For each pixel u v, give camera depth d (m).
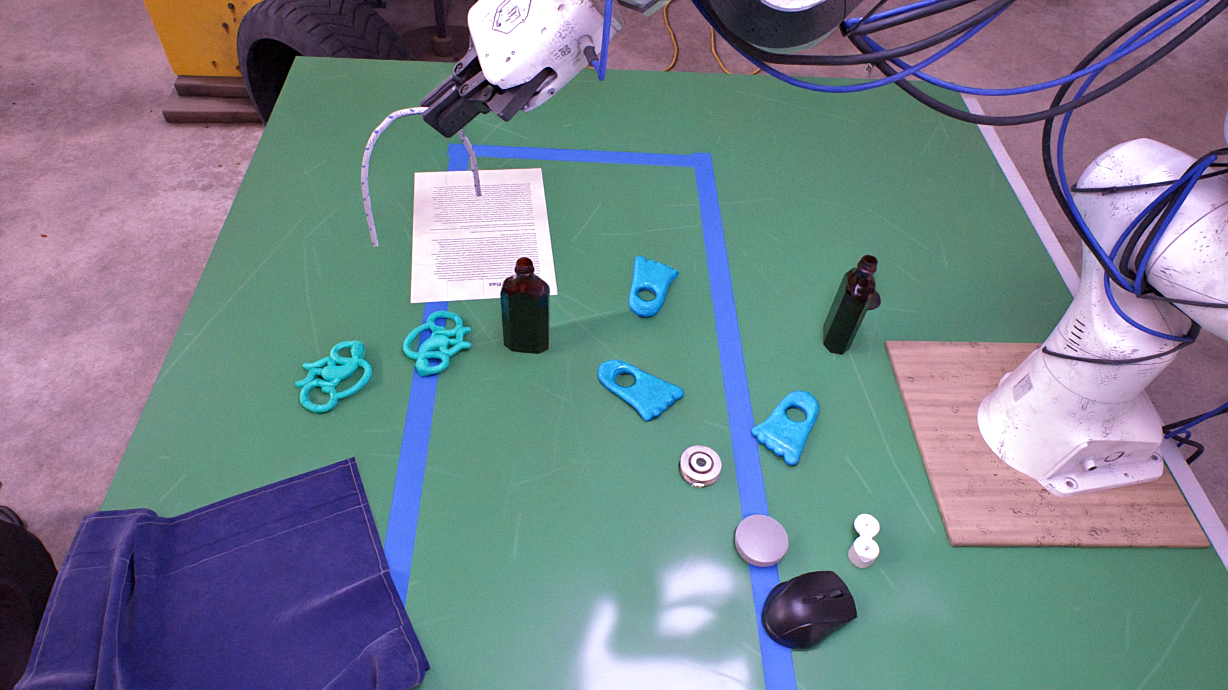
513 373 1.042
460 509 0.910
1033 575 0.899
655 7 0.588
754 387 1.050
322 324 1.076
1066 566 0.909
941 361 1.085
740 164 1.364
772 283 1.179
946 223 1.293
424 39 2.873
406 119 1.390
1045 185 2.571
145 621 0.799
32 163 2.346
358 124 1.372
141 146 2.427
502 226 1.225
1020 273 1.225
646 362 1.067
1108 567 0.912
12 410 1.796
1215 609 0.887
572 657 0.810
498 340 1.077
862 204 1.312
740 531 0.891
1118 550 0.926
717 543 0.901
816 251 1.231
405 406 0.998
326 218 1.213
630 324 1.110
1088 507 0.949
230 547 0.862
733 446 0.988
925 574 0.892
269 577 0.843
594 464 0.959
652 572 0.874
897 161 1.395
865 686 0.809
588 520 0.910
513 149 1.353
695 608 0.851
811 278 1.191
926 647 0.839
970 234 1.279
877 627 0.849
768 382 1.057
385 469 0.938
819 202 1.309
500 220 1.233
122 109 2.541
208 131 2.495
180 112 2.484
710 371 1.063
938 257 1.238
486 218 1.235
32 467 1.708
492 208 1.251
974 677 0.821
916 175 1.372
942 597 0.876
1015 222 1.305
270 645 0.798
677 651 0.820
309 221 1.207
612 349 1.078
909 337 1.125
